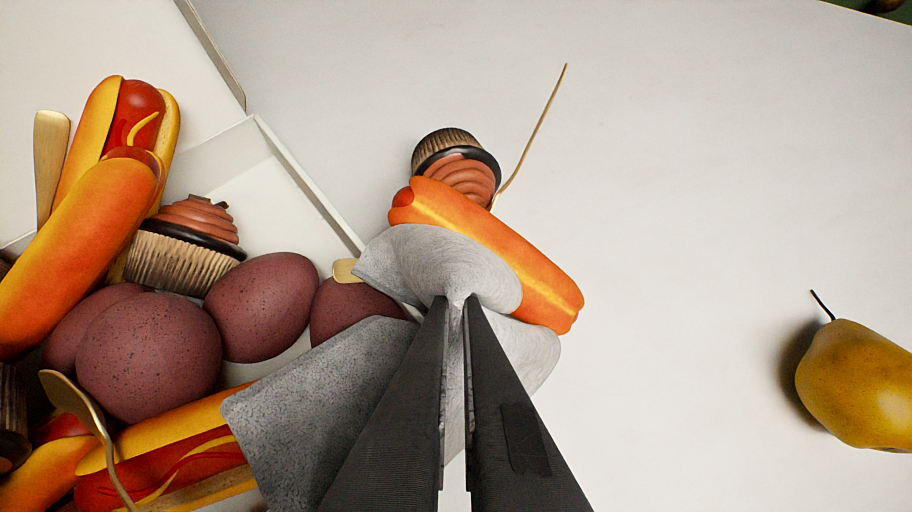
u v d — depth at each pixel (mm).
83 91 236
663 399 277
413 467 73
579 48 403
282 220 314
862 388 235
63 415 198
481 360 107
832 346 257
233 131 296
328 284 244
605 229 326
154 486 180
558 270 270
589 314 298
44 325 220
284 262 241
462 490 251
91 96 218
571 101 376
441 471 91
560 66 393
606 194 339
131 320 184
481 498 69
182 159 285
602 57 400
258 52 382
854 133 377
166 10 239
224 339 230
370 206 324
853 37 428
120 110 222
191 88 266
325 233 312
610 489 255
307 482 167
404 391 94
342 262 241
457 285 139
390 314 238
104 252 216
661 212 335
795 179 354
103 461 178
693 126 371
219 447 187
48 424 203
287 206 319
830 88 398
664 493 255
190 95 267
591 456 262
